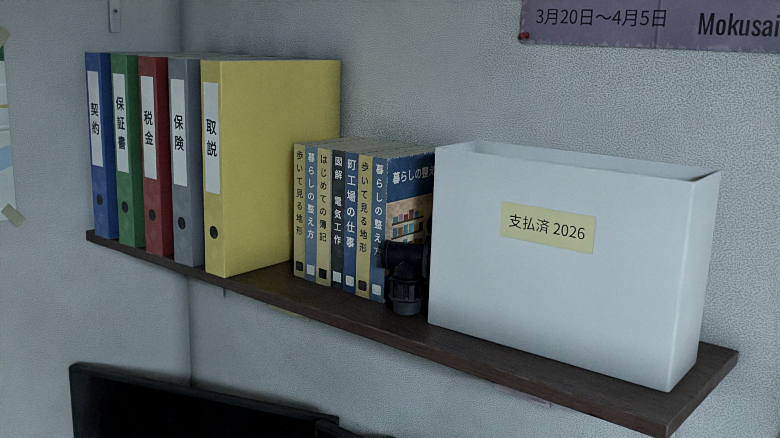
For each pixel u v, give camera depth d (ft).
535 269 2.794
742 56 2.784
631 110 3.078
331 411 4.489
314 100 3.880
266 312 4.717
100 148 4.119
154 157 3.817
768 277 2.850
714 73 2.855
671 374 2.560
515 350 2.891
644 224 2.523
